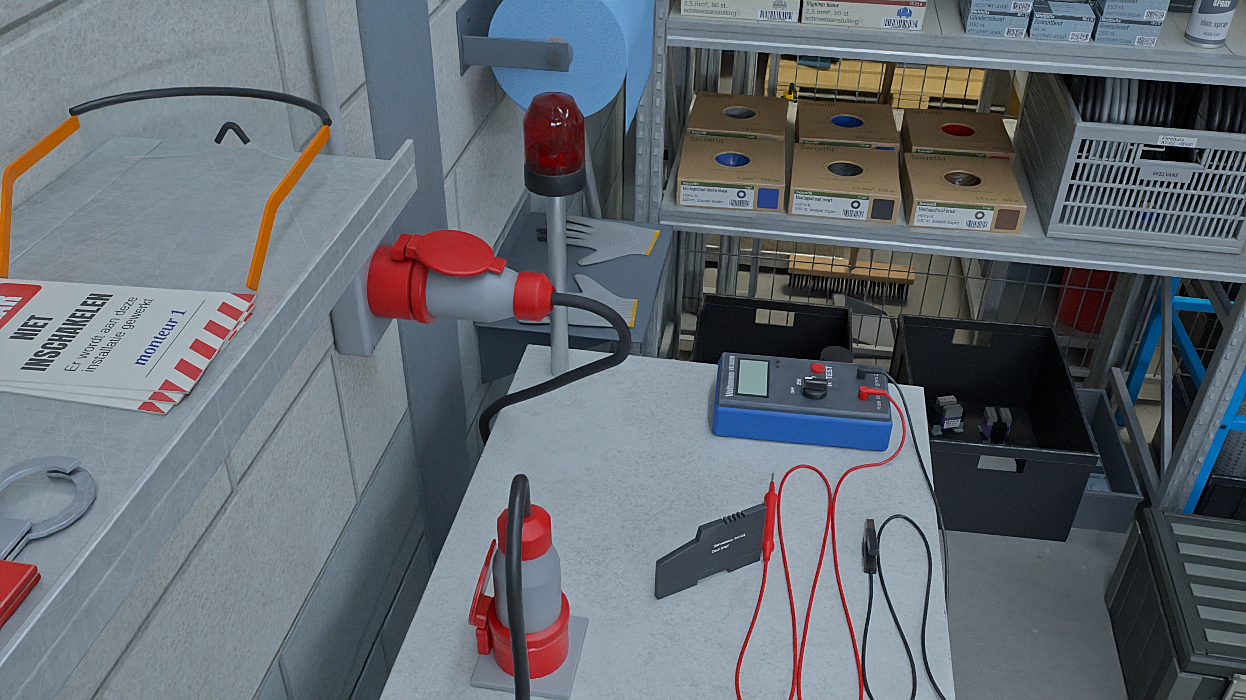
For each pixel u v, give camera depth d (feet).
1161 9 5.887
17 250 1.766
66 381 1.460
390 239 3.426
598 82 4.352
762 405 3.947
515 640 2.712
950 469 7.933
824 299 10.953
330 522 3.491
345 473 3.576
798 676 3.150
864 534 3.645
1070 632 7.479
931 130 7.563
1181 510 7.652
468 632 3.279
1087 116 6.534
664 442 4.023
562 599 3.128
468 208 4.675
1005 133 7.539
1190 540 6.920
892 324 10.587
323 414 3.341
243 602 2.933
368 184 1.978
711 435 4.060
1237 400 7.244
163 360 1.502
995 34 6.108
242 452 2.834
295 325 1.609
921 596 3.423
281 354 1.571
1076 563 8.013
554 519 3.682
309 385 3.213
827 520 3.682
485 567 2.975
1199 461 7.380
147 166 2.026
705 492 3.803
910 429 4.042
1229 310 7.046
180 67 2.355
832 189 6.794
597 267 5.369
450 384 4.619
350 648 3.793
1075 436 8.136
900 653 3.238
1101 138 6.299
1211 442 7.286
